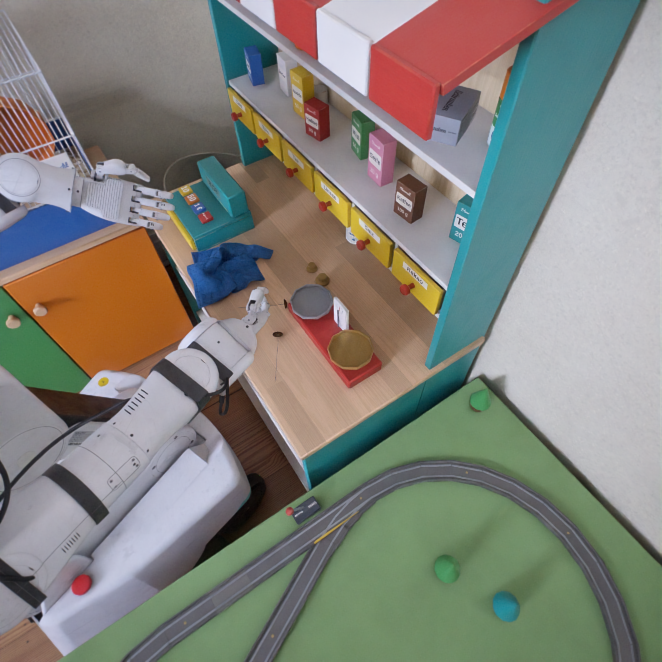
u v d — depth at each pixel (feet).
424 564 3.073
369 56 1.542
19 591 1.536
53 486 1.694
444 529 3.192
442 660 2.779
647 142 1.941
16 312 4.209
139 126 5.174
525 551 3.101
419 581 3.018
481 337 3.452
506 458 3.460
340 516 3.239
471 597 2.959
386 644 2.831
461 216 2.661
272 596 2.992
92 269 4.345
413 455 3.491
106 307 4.755
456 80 1.366
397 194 2.856
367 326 3.535
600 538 3.134
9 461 2.403
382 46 1.481
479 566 3.058
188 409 2.005
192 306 5.700
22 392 2.263
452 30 1.445
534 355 3.236
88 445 1.826
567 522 3.179
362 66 1.582
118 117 4.983
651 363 2.448
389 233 2.891
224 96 5.488
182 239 4.120
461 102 2.228
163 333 5.517
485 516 3.233
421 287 2.803
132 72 4.755
